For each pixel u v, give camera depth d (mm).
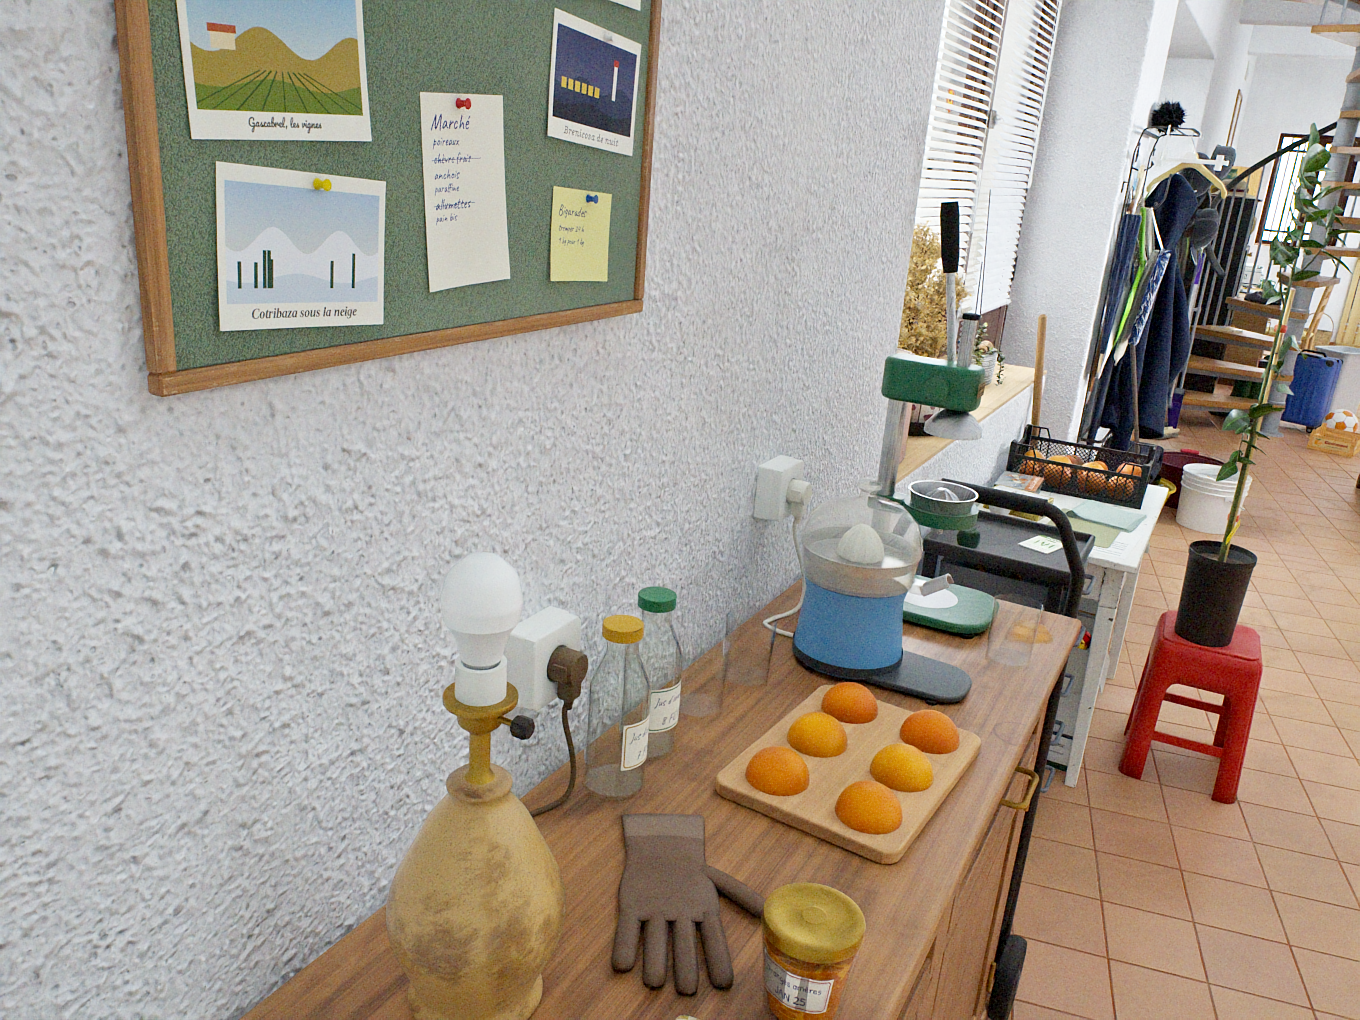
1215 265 6987
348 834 934
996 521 2771
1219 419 7803
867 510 2138
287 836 867
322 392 797
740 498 1548
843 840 1102
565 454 1110
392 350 828
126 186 627
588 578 1208
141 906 752
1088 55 4260
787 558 1782
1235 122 10438
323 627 851
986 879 1568
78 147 598
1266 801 2925
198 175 654
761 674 1465
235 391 727
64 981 709
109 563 671
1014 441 3254
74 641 662
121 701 701
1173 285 4827
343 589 862
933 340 2721
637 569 1310
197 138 645
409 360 872
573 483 1136
